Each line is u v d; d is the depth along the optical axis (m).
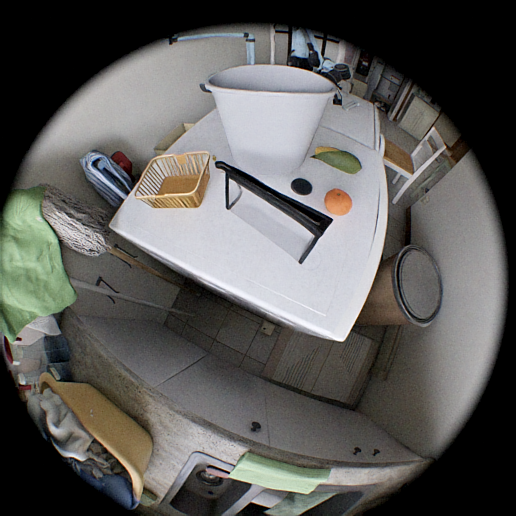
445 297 0.712
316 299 0.356
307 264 0.372
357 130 0.491
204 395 0.565
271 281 0.367
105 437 0.197
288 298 0.359
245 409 0.590
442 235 0.846
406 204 1.486
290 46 0.432
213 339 1.282
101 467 0.162
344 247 0.377
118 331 0.651
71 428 0.162
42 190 0.177
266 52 0.562
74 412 0.198
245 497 0.281
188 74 0.389
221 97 0.220
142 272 0.861
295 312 0.353
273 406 0.712
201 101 0.567
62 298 0.314
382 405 0.852
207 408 0.488
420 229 1.165
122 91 0.252
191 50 0.286
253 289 0.366
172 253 0.390
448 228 0.778
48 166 0.205
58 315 0.402
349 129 0.490
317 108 0.225
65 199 0.271
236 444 0.336
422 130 1.565
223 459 0.324
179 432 0.344
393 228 1.423
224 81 0.259
